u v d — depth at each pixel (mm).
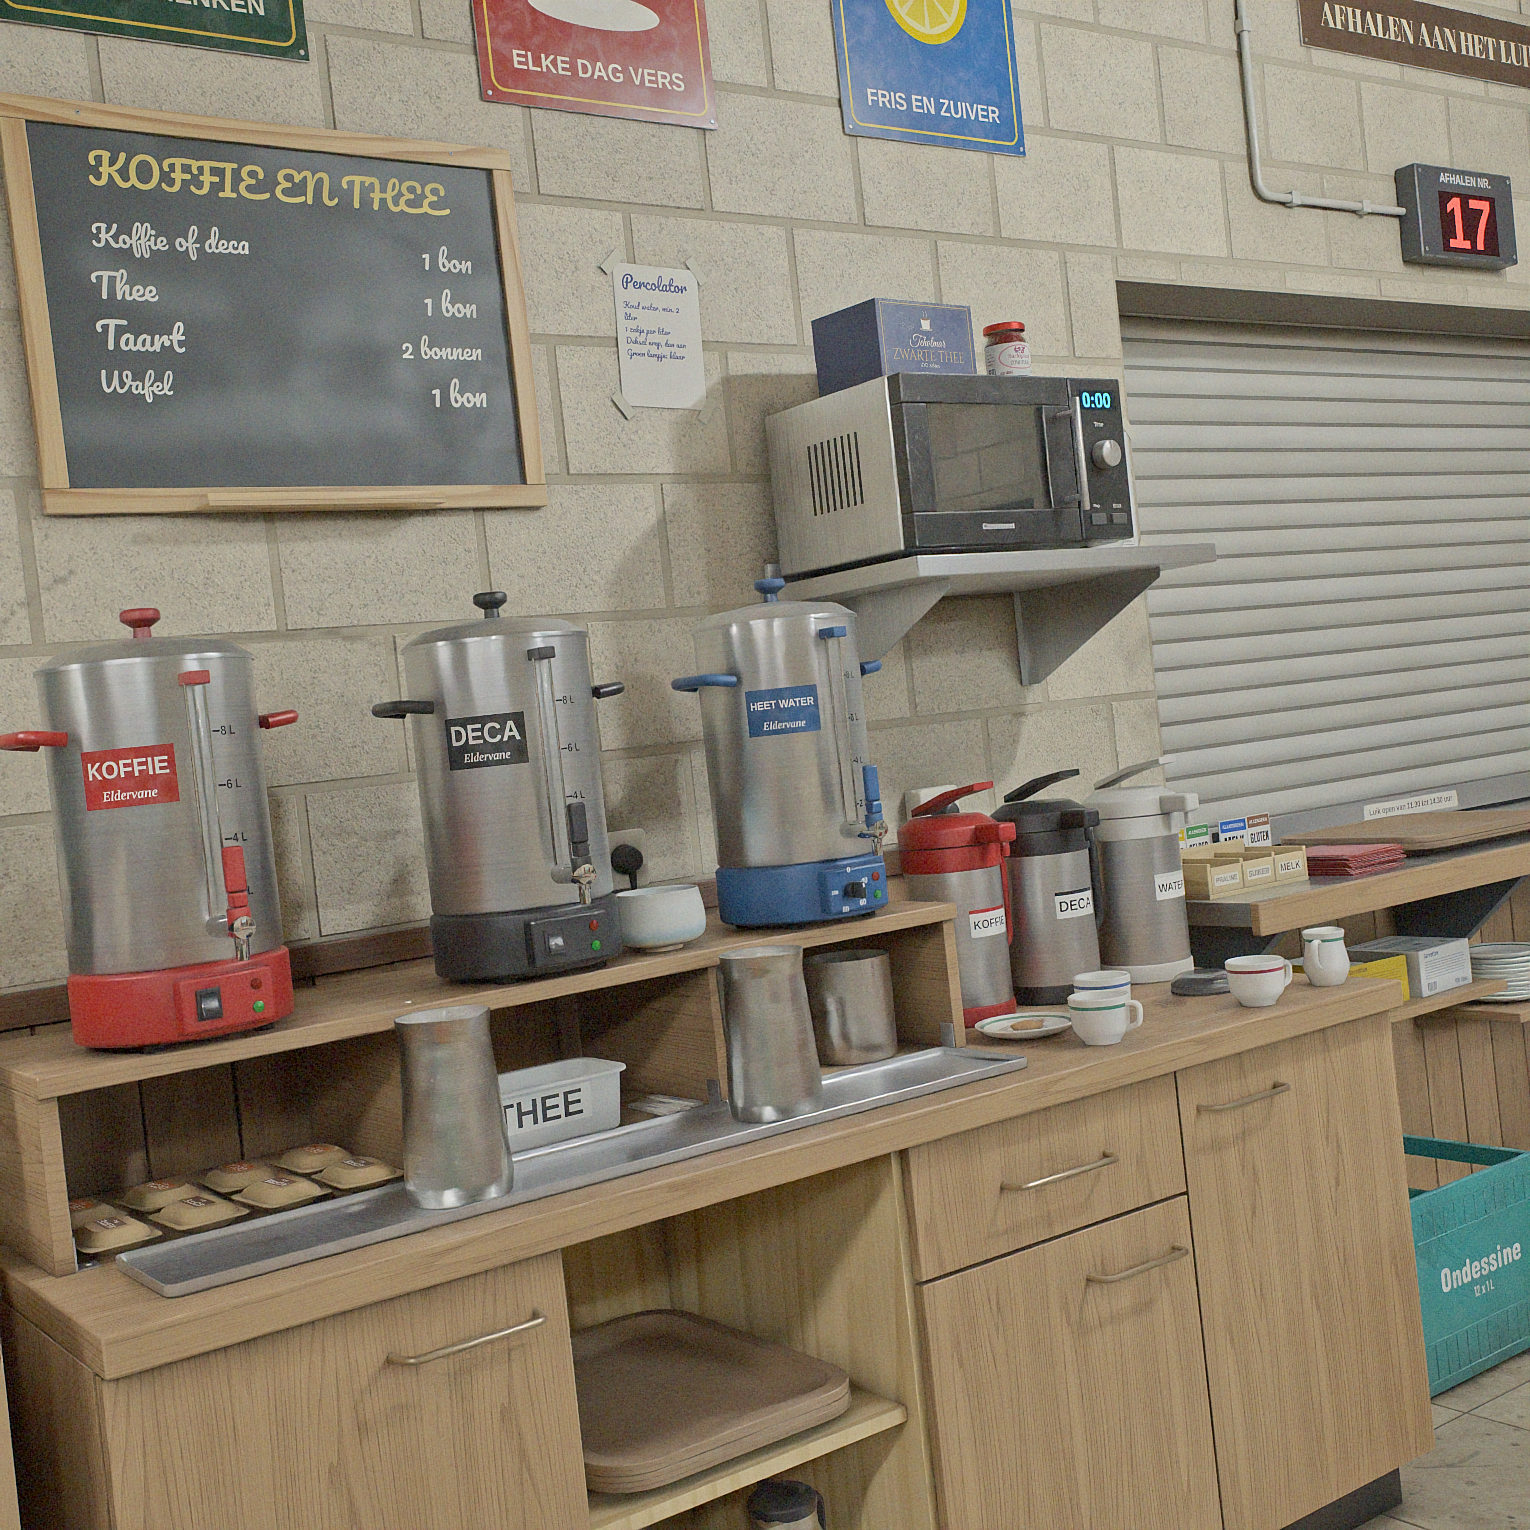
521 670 2124
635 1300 2598
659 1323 2497
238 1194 2043
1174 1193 2431
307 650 2392
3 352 2190
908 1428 2207
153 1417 1653
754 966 2152
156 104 2312
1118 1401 2353
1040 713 3151
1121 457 2795
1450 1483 2836
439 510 2510
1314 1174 2597
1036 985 2790
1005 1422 2240
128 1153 2223
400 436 2470
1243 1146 2514
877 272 2984
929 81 3059
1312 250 3636
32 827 2184
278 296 2380
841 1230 2278
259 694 2351
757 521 2821
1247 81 3518
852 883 2358
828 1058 2488
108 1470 1634
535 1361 1875
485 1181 1914
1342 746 3981
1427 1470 2889
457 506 2505
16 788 2176
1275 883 3158
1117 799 2887
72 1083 1826
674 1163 2017
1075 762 3194
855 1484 2307
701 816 2737
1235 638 3799
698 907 2299
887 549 2602
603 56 2690
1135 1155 2392
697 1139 2106
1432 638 4186
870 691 2935
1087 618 3005
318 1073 2289
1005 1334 2247
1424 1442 2711
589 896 2086
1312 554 3957
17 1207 1922
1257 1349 2511
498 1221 1850
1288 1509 2531
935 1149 2196
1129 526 2799
